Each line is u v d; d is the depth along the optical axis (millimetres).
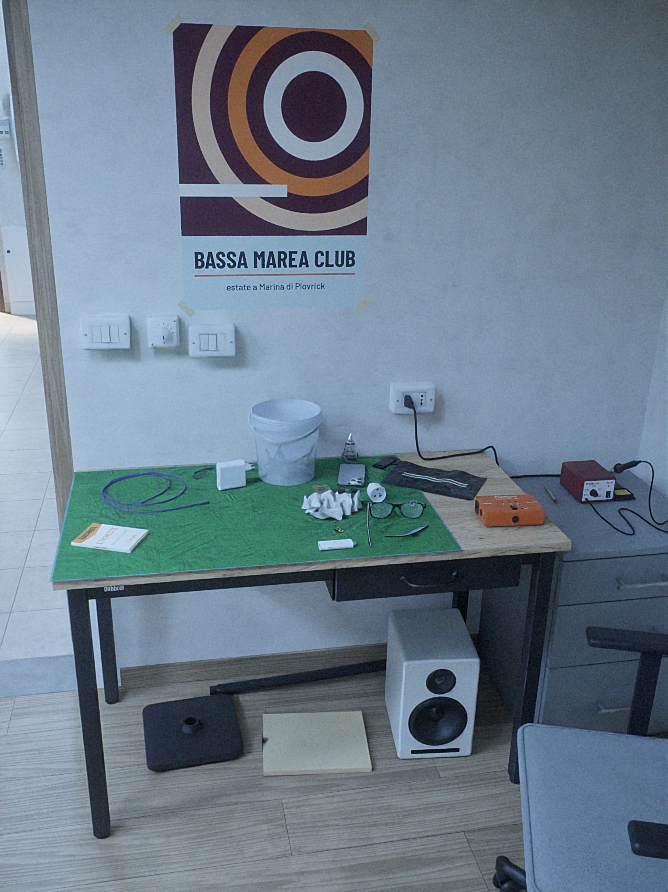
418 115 2232
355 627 2782
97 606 2476
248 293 2317
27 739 2457
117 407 2364
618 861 1517
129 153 2133
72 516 2104
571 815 1619
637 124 2352
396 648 2393
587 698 2380
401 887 2010
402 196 2301
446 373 2515
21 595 3184
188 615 2647
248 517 2118
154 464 2445
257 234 2264
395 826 2182
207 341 2300
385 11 2126
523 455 2667
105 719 2544
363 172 2258
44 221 2153
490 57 2213
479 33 2187
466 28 2176
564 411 2637
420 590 2024
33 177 2111
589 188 2392
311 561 1916
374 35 2140
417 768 2378
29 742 2445
